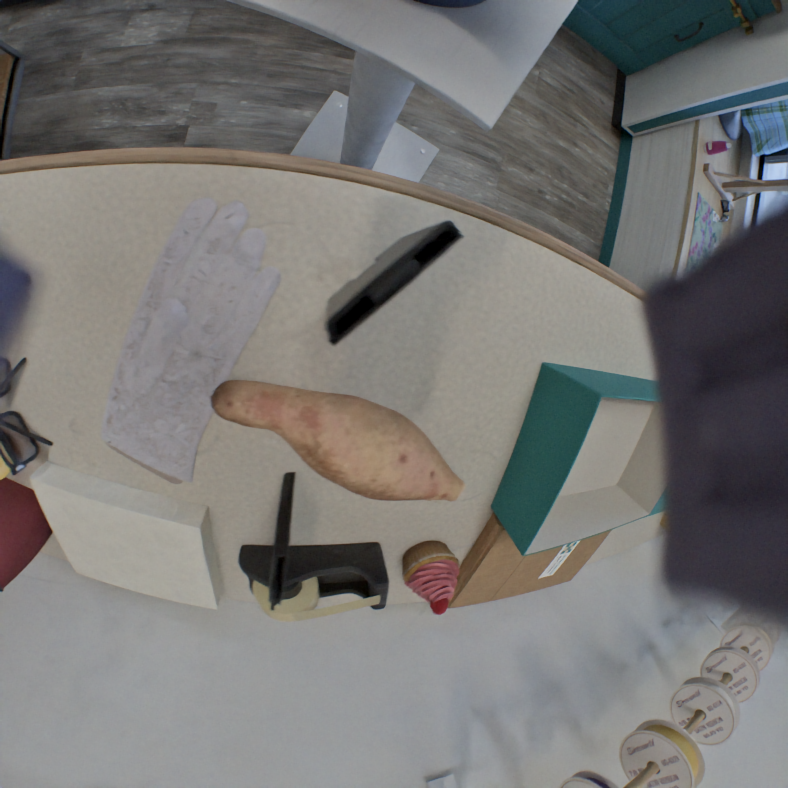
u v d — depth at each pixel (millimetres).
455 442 264
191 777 104
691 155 645
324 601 331
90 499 179
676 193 752
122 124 590
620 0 391
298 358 207
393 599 356
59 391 166
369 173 167
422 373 232
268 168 154
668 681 224
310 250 181
